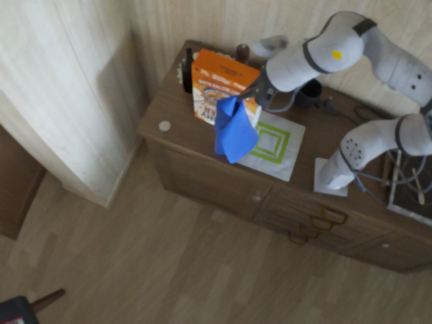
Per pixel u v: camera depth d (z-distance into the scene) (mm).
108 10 1170
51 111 1082
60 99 1111
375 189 1163
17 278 1752
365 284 1841
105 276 1809
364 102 1305
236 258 1881
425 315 1748
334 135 1229
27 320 1024
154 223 1929
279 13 1073
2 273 1748
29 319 1028
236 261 1875
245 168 1171
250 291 1819
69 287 1769
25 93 901
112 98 1521
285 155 1192
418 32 871
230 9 1138
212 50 1336
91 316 1720
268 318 1767
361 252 1621
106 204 1895
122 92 1602
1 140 1353
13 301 1045
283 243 1919
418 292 1814
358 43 499
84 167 1490
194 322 1746
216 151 1094
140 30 1423
